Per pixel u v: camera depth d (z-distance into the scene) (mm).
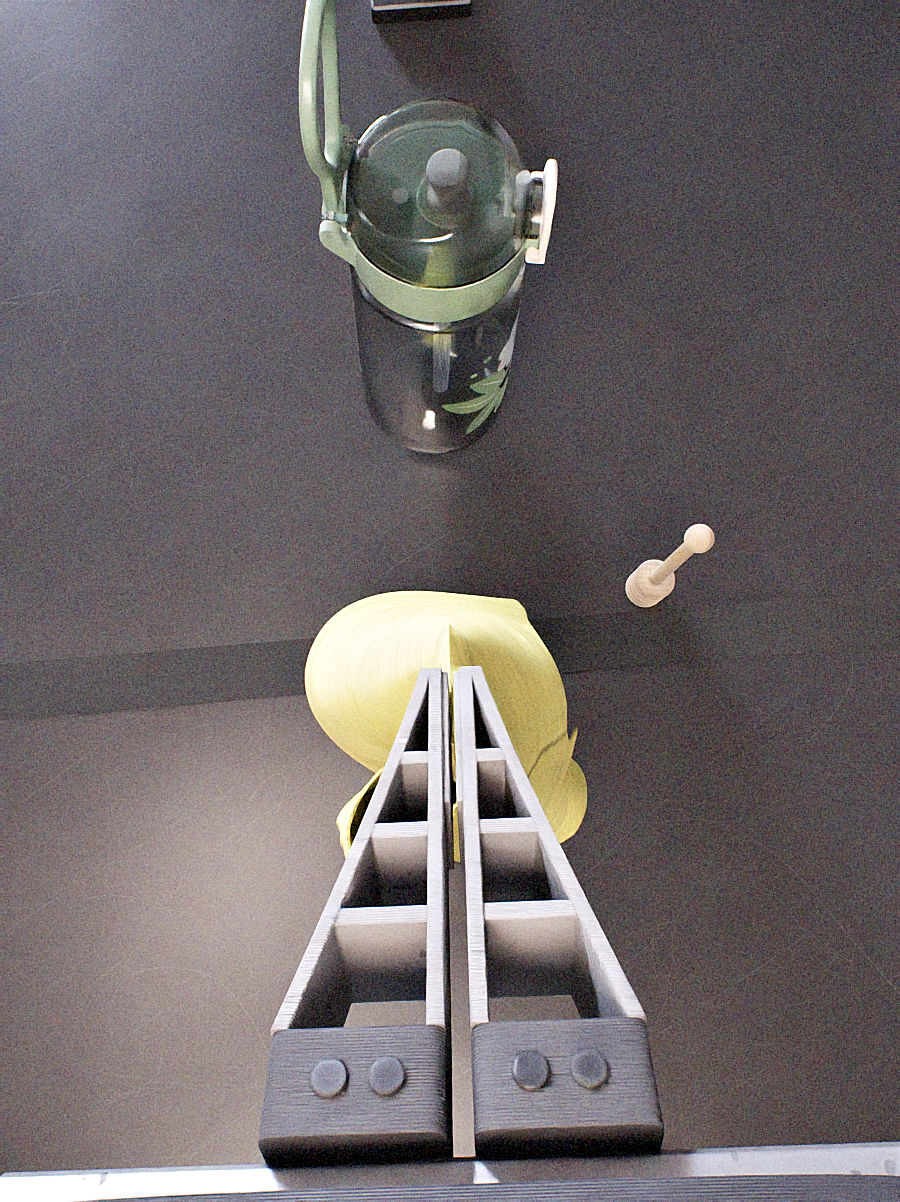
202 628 478
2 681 469
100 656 473
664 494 499
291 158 531
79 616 477
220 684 472
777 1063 446
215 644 477
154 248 518
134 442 496
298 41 546
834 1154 104
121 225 520
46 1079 435
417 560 488
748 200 535
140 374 503
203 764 465
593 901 458
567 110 542
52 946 446
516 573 488
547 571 489
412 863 139
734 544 495
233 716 470
